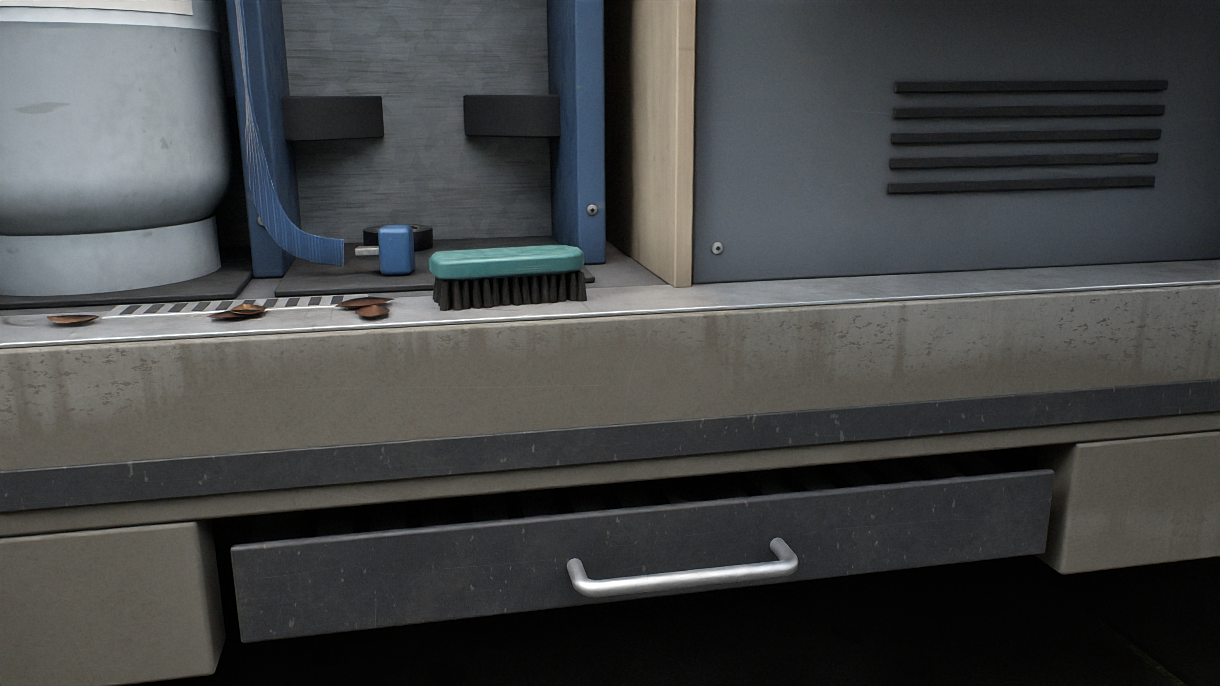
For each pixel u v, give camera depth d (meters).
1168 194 0.847
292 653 1.253
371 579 0.690
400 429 0.671
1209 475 0.827
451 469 0.682
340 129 0.909
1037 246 0.834
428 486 0.685
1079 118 0.811
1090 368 0.775
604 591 0.681
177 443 0.642
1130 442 0.801
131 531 0.651
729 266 0.781
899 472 0.852
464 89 0.968
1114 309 0.765
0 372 0.609
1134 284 0.767
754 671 1.207
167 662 0.678
